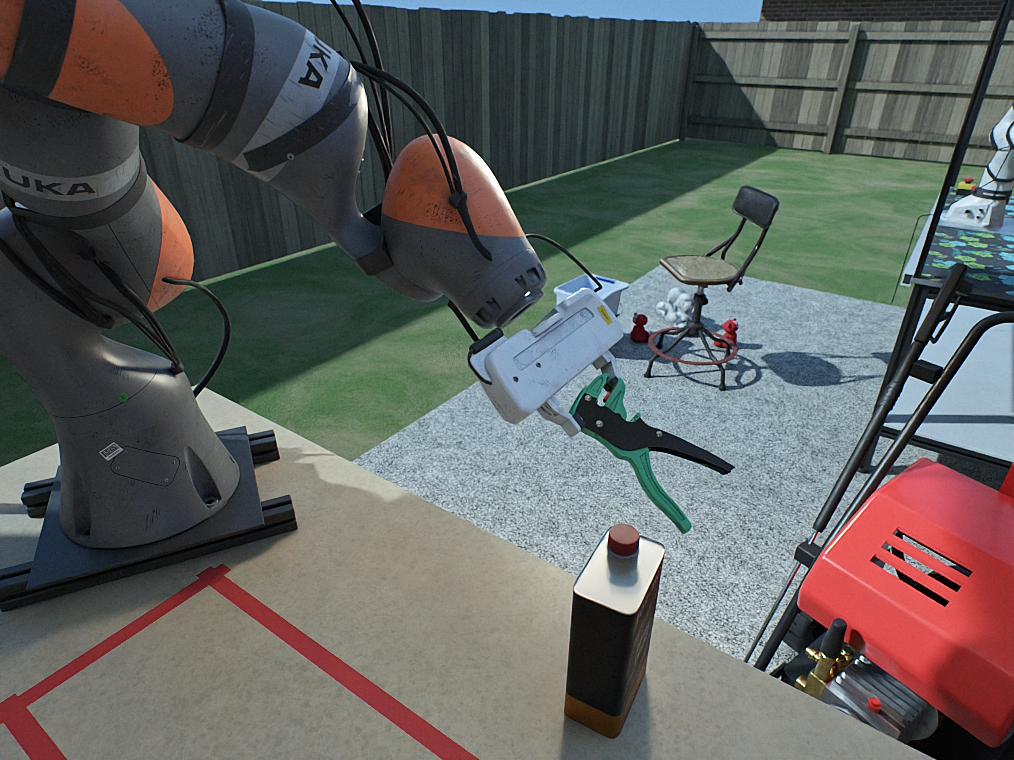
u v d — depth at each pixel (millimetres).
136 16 441
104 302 734
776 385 3031
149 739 673
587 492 2314
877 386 3029
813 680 1277
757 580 1945
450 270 649
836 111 9659
